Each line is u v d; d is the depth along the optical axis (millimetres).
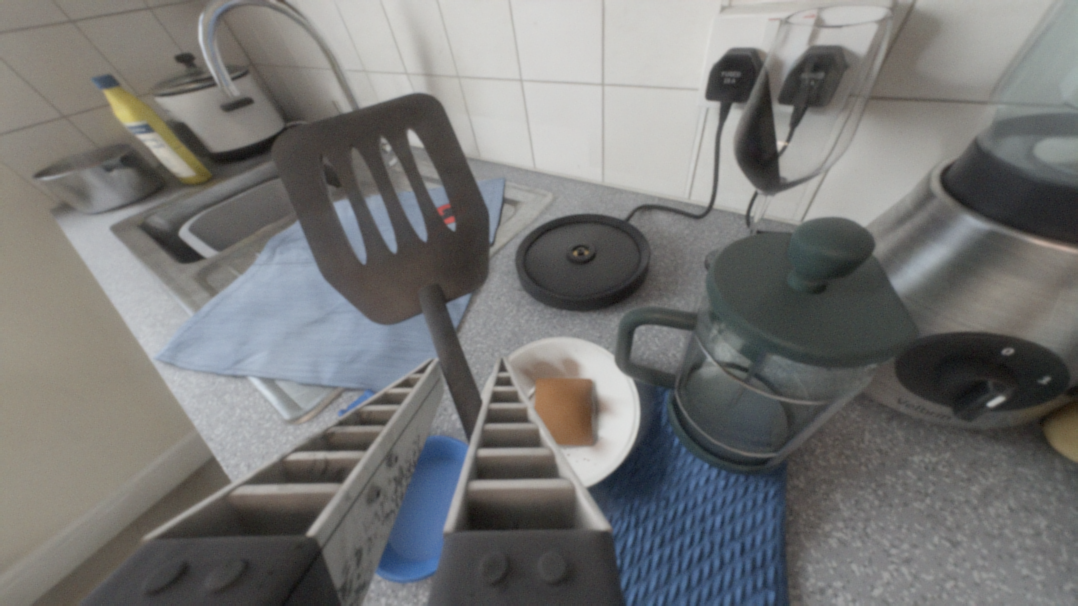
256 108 896
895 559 227
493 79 597
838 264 149
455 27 571
